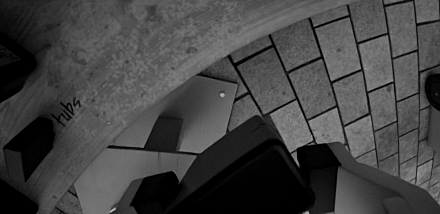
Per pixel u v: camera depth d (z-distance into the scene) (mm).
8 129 100
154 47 137
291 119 911
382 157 1289
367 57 795
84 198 345
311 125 969
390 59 826
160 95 171
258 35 166
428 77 953
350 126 1043
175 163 396
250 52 650
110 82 138
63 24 81
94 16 92
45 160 145
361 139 1130
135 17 111
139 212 51
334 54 751
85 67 116
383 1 623
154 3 110
